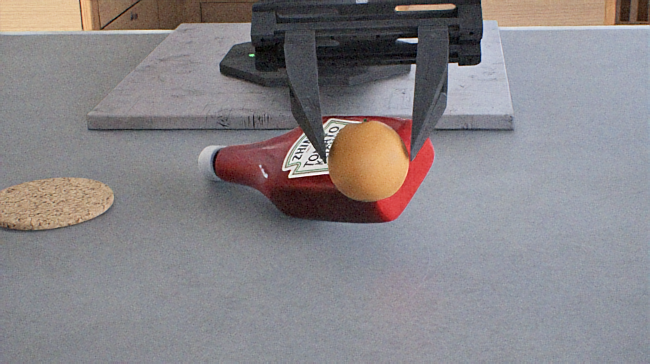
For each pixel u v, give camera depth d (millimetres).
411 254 773
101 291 735
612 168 921
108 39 1433
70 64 1316
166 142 1026
